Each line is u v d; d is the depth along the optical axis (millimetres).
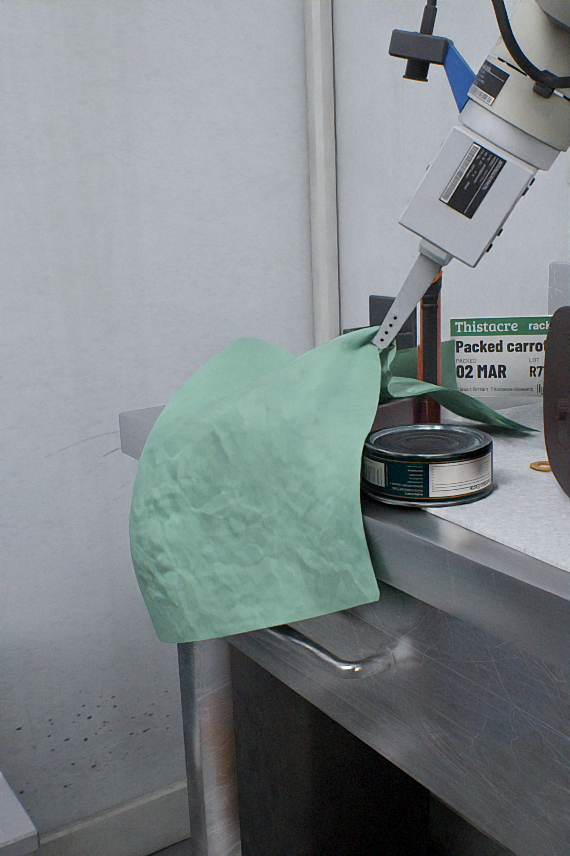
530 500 581
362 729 658
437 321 745
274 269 1576
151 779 1624
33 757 1495
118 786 1590
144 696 1586
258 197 1535
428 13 610
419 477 571
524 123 580
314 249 1591
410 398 684
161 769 1631
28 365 1378
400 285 1480
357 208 1540
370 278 1541
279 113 1529
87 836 1549
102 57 1357
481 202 579
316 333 1626
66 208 1368
